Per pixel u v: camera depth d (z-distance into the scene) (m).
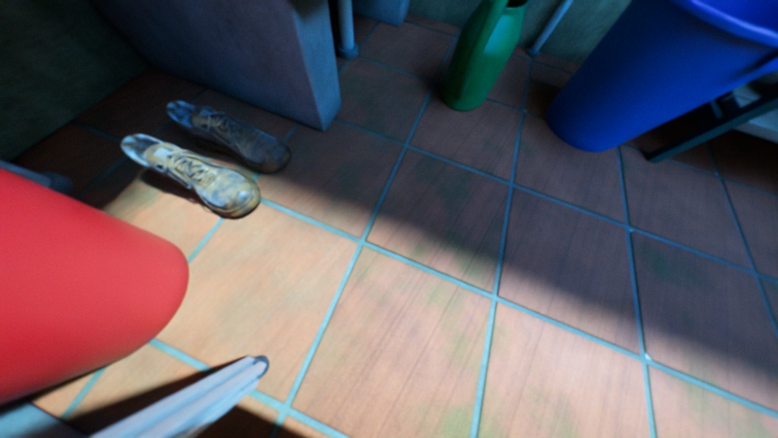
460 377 0.320
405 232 0.408
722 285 0.415
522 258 0.405
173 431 0.152
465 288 0.374
